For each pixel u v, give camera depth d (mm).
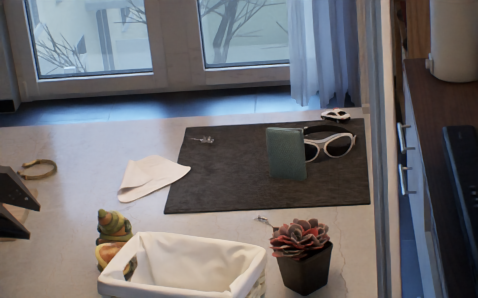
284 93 4570
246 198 2177
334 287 1861
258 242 2024
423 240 2903
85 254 2042
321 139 2394
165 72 4630
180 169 2319
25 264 2028
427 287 2834
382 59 1360
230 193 2203
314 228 1844
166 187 2263
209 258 1766
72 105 4671
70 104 4683
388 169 1506
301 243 1823
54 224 2161
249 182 2239
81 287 1937
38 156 2462
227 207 2150
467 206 2380
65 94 4741
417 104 3052
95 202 2231
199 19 4539
